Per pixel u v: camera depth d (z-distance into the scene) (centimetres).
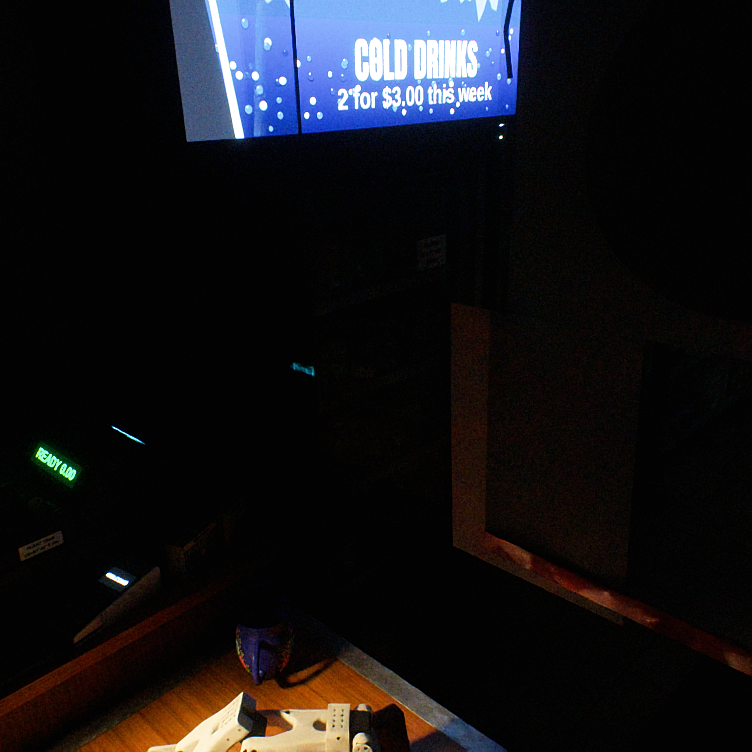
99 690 124.4
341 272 178.4
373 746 94.6
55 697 118.9
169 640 132.4
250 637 124.8
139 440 153.4
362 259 175.7
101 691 124.8
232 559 140.5
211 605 137.5
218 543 142.5
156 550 142.0
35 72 191.3
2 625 123.9
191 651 136.7
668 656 253.7
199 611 135.8
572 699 237.3
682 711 231.4
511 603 280.5
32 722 117.1
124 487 134.8
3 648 120.3
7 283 197.7
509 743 222.5
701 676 244.4
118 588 126.8
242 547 144.0
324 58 139.3
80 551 130.7
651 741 221.5
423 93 159.9
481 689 241.9
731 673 245.4
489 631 266.7
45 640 120.1
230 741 92.2
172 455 149.7
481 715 232.3
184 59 119.8
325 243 169.8
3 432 198.9
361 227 193.2
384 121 153.6
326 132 143.6
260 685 123.8
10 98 188.6
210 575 136.2
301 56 135.5
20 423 191.0
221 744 92.4
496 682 244.5
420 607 228.2
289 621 128.5
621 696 238.0
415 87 157.8
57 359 211.7
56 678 116.5
